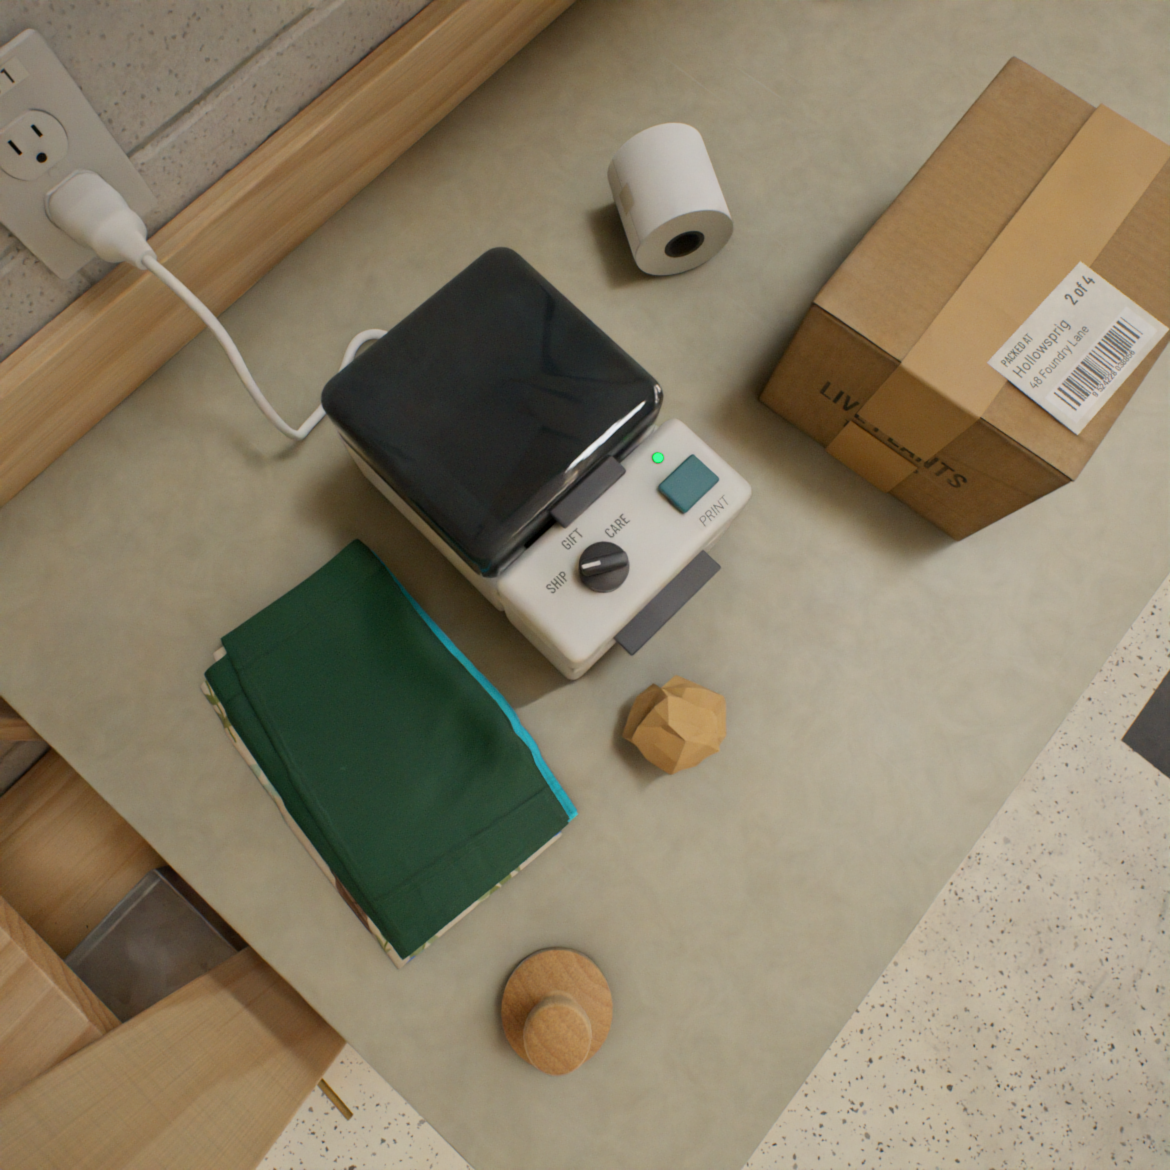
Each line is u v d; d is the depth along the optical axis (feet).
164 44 1.338
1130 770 4.540
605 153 1.911
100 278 1.553
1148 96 2.002
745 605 1.666
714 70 1.977
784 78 1.979
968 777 1.600
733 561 1.687
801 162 1.923
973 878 4.376
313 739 1.534
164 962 2.473
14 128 1.214
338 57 1.639
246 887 1.509
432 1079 1.444
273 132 1.639
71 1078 1.055
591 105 1.942
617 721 1.603
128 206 1.463
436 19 1.705
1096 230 1.443
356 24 1.618
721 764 1.590
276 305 1.790
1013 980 4.263
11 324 1.470
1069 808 4.480
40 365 1.496
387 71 1.674
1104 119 1.500
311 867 1.521
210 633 1.617
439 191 1.872
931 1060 4.160
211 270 1.666
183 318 1.697
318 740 1.534
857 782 1.590
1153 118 1.987
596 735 1.595
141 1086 1.138
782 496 1.725
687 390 1.775
